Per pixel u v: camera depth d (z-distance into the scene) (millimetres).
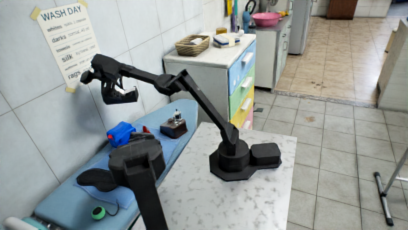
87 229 822
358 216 1699
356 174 2004
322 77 3489
